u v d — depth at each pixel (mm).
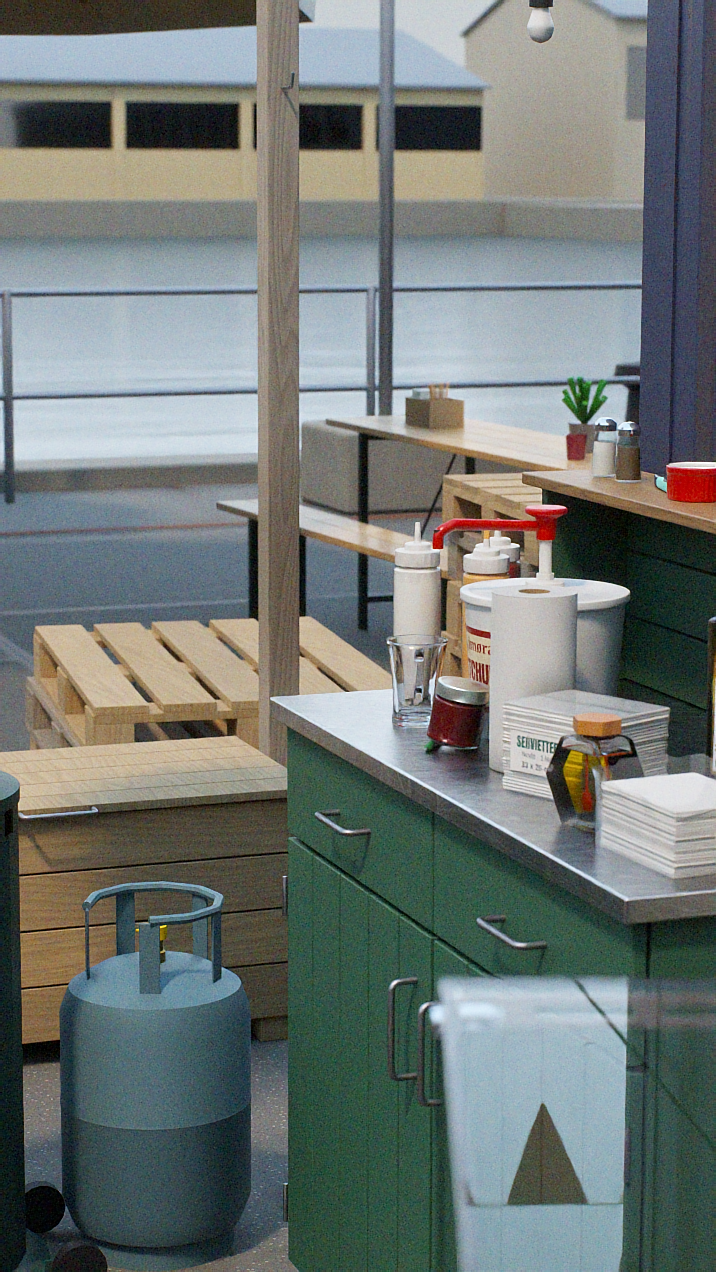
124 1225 4170
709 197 3906
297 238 5550
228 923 5244
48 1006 5143
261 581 5688
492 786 3404
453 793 3365
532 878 3159
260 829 5236
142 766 5418
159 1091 4129
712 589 3846
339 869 3820
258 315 5610
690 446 3984
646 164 4059
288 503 5634
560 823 3210
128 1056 4121
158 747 5599
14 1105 4045
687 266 3961
